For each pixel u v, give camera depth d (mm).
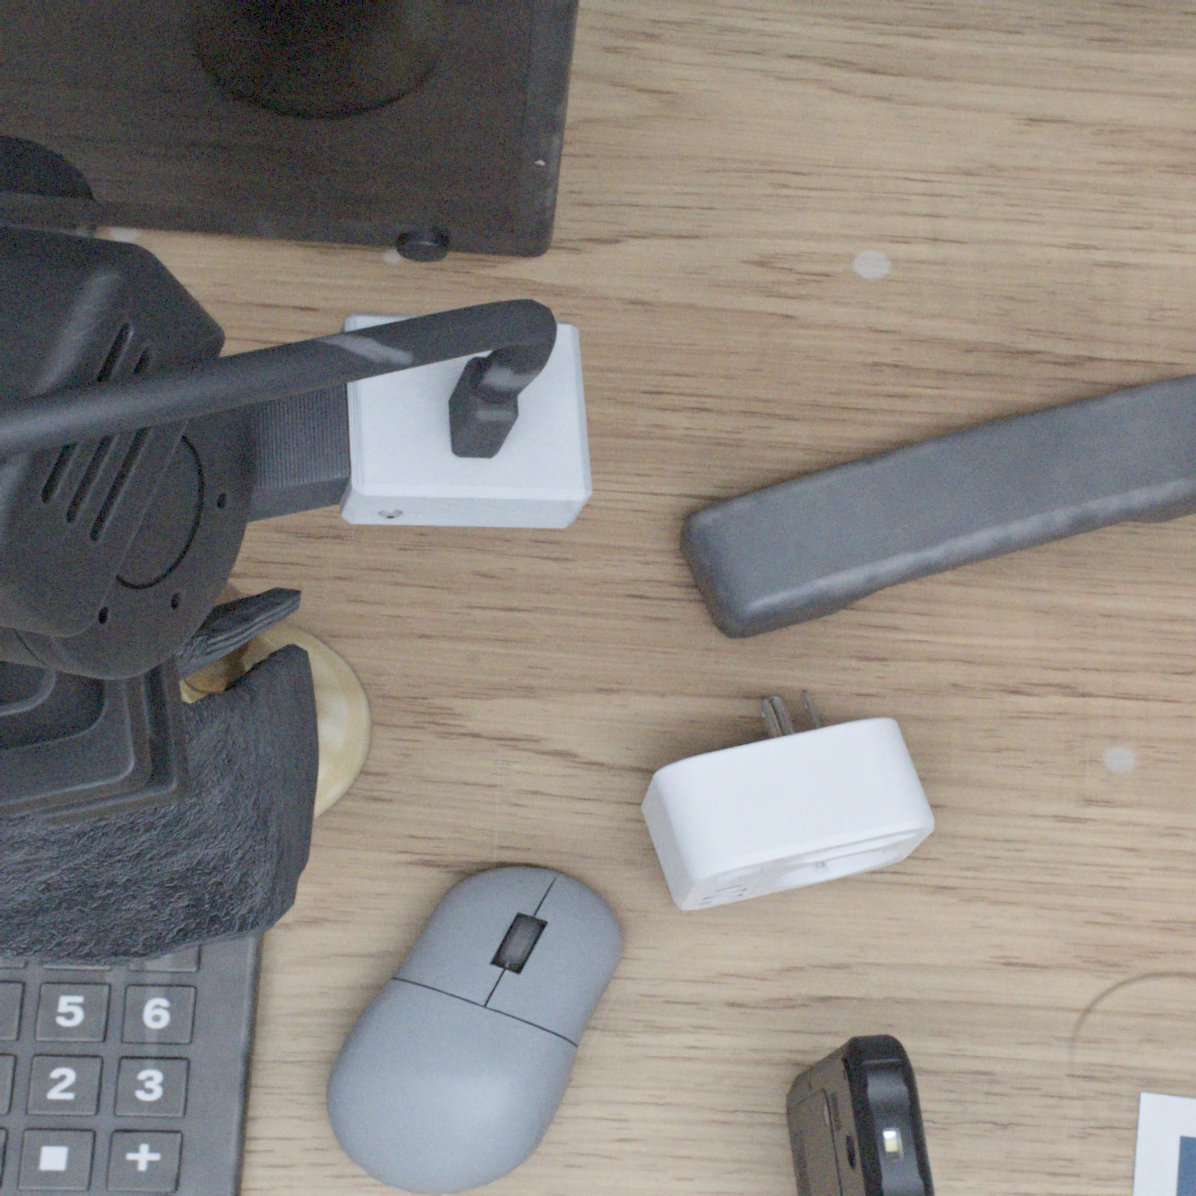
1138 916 811
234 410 393
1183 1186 784
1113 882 814
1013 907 810
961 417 864
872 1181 655
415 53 647
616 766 817
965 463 817
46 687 440
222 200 738
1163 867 817
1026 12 916
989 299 879
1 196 746
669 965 798
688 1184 776
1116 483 820
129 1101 758
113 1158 754
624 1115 782
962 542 809
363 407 410
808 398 863
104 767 452
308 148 702
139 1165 753
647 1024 791
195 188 731
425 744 816
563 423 416
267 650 767
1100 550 851
